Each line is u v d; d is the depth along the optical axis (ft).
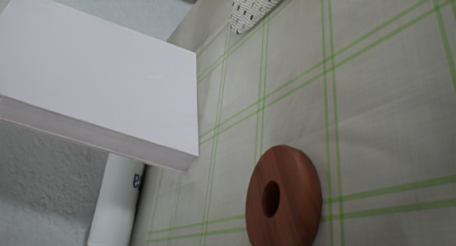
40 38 1.130
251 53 0.950
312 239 0.533
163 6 2.184
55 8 1.263
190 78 1.263
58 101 0.979
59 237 1.480
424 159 0.429
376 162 0.488
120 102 1.062
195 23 1.552
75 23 1.246
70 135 0.995
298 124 0.668
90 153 1.667
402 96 0.486
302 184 0.552
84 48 1.172
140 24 2.073
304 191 0.545
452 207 0.383
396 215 0.437
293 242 0.530
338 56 0.632
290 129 0.685
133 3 2.123
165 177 1.221
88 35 1.226
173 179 1.147
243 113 0.876
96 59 1.156
